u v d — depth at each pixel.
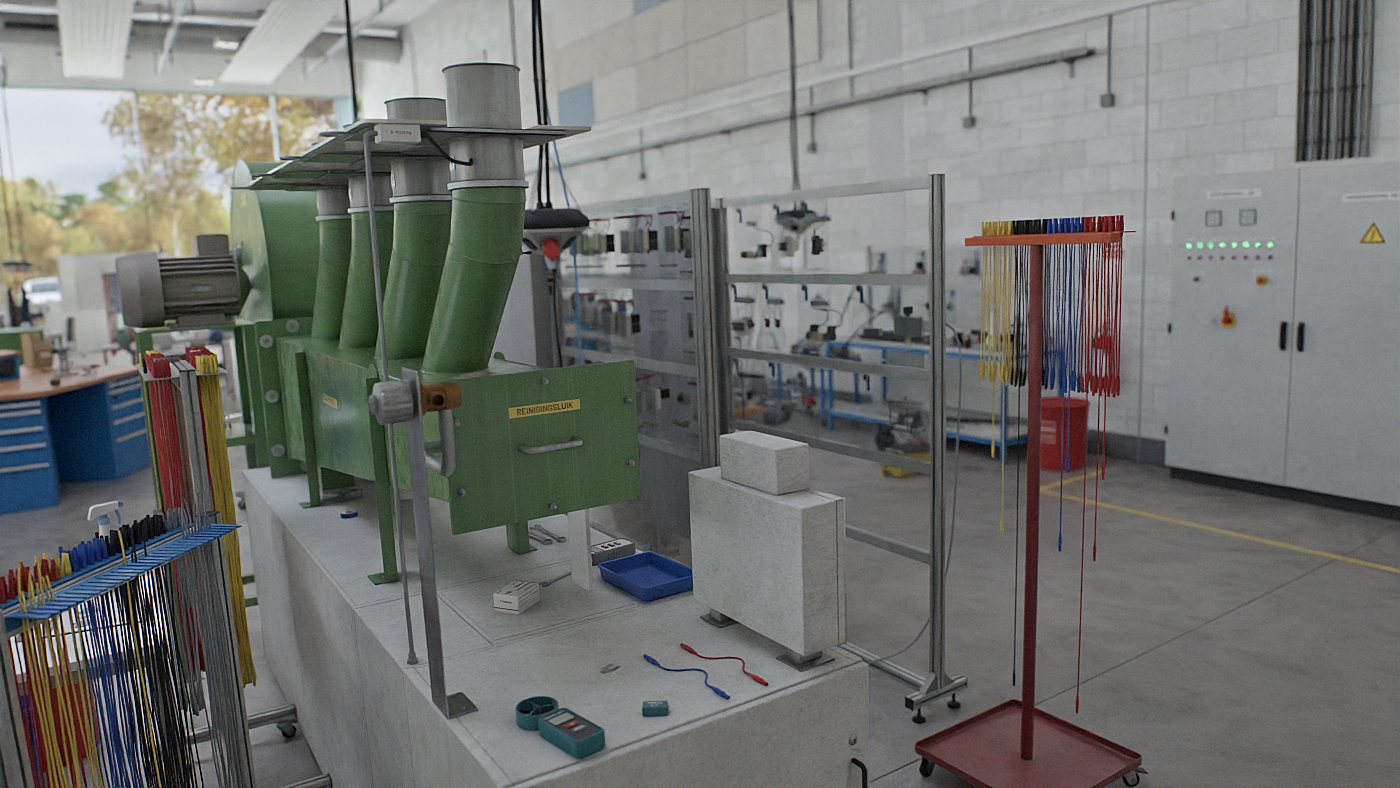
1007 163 7.635
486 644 2.053
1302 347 5.593
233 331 4.144
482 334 2.246
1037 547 2.814
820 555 1.832
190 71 21.293
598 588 2.374
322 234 3.192
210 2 17.401
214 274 3.841
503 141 2.010
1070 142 7.127
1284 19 5.739
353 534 2.921
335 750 2.775
